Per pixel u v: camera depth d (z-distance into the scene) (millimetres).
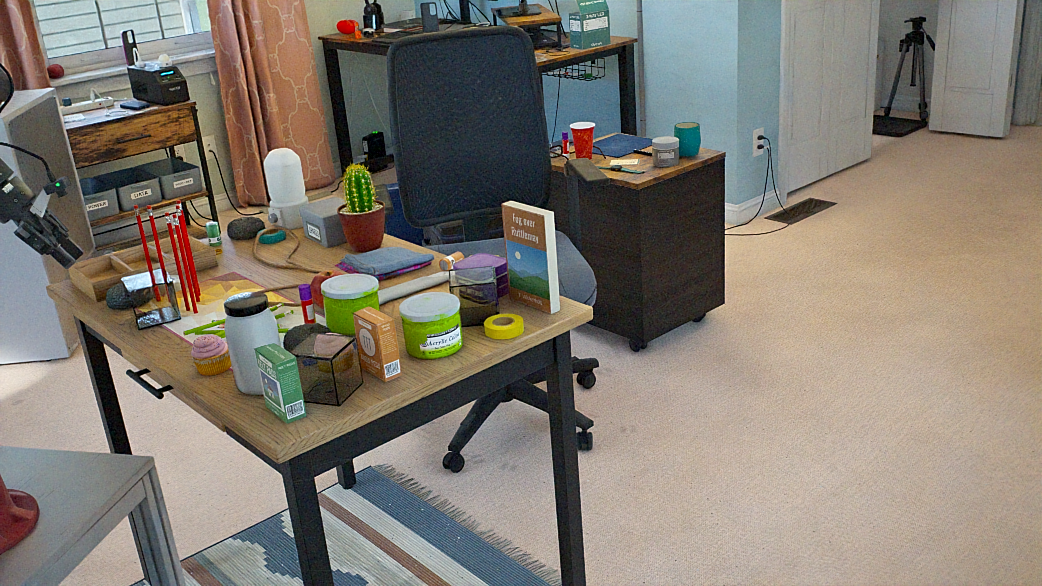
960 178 4636
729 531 2380
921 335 3226
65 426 3106
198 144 4305
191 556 2443
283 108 5041
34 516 1565
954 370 3002
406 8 5480
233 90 4856
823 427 2768
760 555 2291
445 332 1613
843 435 2723
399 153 2791
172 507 2652
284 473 1488
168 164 4555
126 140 4052
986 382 2923
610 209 3099
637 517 2457
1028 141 5088
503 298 1832
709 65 4153
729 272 3824
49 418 3162
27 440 3043
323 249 2150
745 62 4079
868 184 4658
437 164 2853
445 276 1926
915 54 5516
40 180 3447
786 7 4143
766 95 4227
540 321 1729
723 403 2928
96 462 1721
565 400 1827
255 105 4860
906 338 3215
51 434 3066
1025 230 3985
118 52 4632
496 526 2467
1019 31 4960
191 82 4796
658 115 4445
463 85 2845
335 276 1776
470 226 3013
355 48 4883
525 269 1766
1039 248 3807
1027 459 2555
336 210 2164
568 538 1937
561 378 1805
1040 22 5176
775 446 2699
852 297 3532
